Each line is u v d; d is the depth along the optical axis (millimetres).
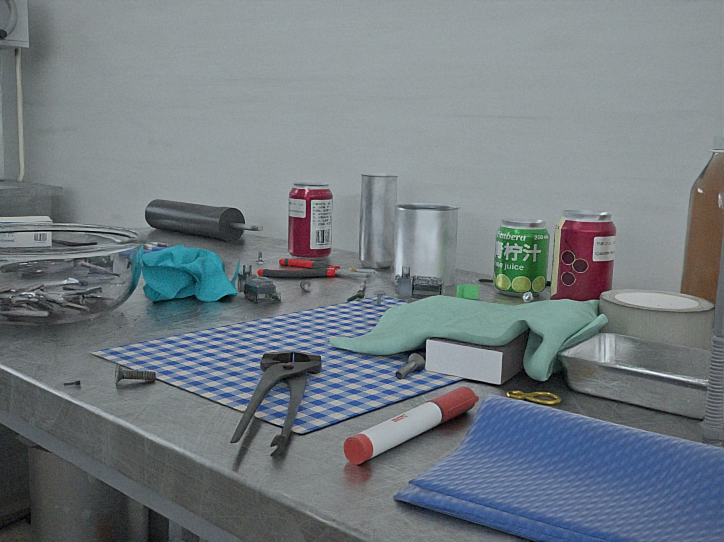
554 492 460
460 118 1257
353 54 1389
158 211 1521
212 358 719
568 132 1140
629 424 591
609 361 729
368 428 567
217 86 1637
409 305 834
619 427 508
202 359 715
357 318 885
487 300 1006
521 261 1016
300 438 545
